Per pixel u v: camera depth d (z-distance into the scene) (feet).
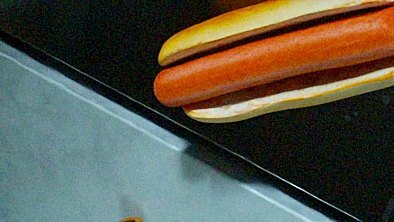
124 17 1.439
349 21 1.122
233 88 1.249
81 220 1.741
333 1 1.120
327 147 1.358
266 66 1.199
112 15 1.449
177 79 1.277
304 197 1.491
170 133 1.550
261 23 1.194
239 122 1.422
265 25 1.191
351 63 1.139
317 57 1.150
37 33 1.556
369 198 1.363
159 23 1.408
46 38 1.551
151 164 1.568
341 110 1.313
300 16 1.155
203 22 1.276
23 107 1.669
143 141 1.551
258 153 1.432
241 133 1.430
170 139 1.536
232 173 1.500
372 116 1.290
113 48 1.483
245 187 1.484
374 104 1.279
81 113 1.597
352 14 1.157
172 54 1.268
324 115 1.332
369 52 1.104
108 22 1.461
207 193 1.533
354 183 1.364
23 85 1.639
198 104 1.315
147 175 1.587
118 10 1.438
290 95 1.233
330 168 1.374
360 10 1.133
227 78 1.235
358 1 1.095
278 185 1.501
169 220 1.614
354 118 1.308
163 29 1.410
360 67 1.168
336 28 1.130
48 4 1.510
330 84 1.193
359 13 1.152
